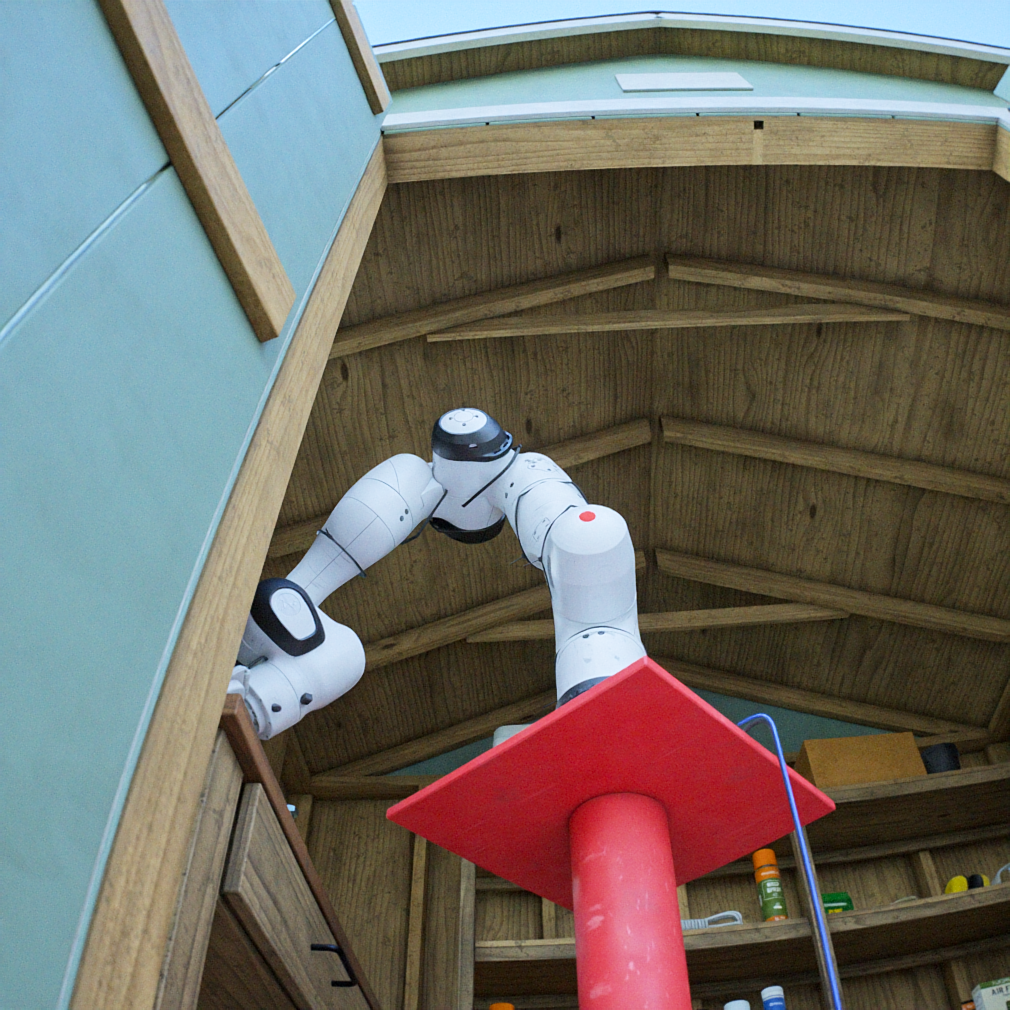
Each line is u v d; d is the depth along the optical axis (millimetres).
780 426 2651
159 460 570
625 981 720
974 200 2032
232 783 899
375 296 2227
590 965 752
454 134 1657
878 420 2504
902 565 2752
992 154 1645
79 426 490
